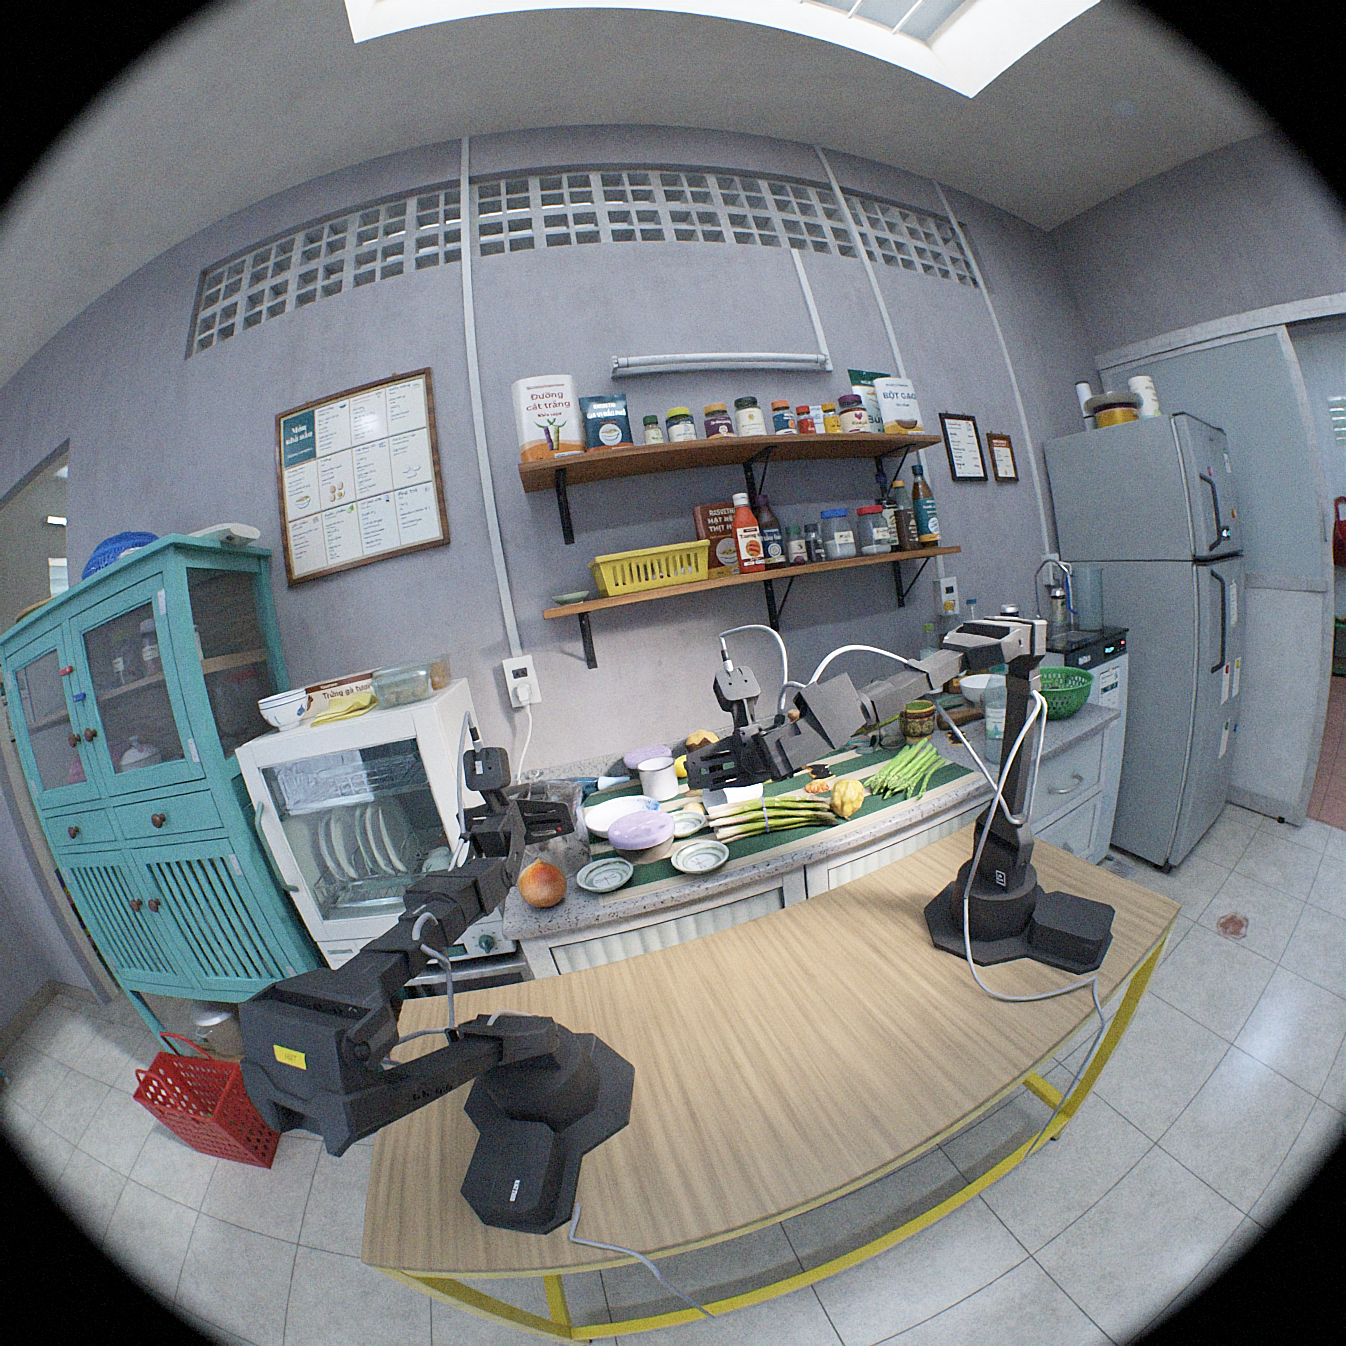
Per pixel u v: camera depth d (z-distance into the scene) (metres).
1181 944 0.881
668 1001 0.605
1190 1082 0.457
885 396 1.188
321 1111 0.149
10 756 0.808
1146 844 1.291
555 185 1.115
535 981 0.672
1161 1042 0.629
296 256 0.917
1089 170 0.879
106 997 0.948
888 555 1.199
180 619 0.662
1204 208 0.565
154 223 0.532
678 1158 0.353
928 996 0.505
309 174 0.791
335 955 0.832
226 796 0.725
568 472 1.075
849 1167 0.304
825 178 1.213
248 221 0.789
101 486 0.818
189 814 0.702
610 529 1.246
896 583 1.444
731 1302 0.368
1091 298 1.465
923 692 0.506
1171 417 0.939
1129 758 1.381
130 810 0.655
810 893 0.838
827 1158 0.321
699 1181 0.321
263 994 0.203
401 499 1.109
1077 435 1.330
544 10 0.451
